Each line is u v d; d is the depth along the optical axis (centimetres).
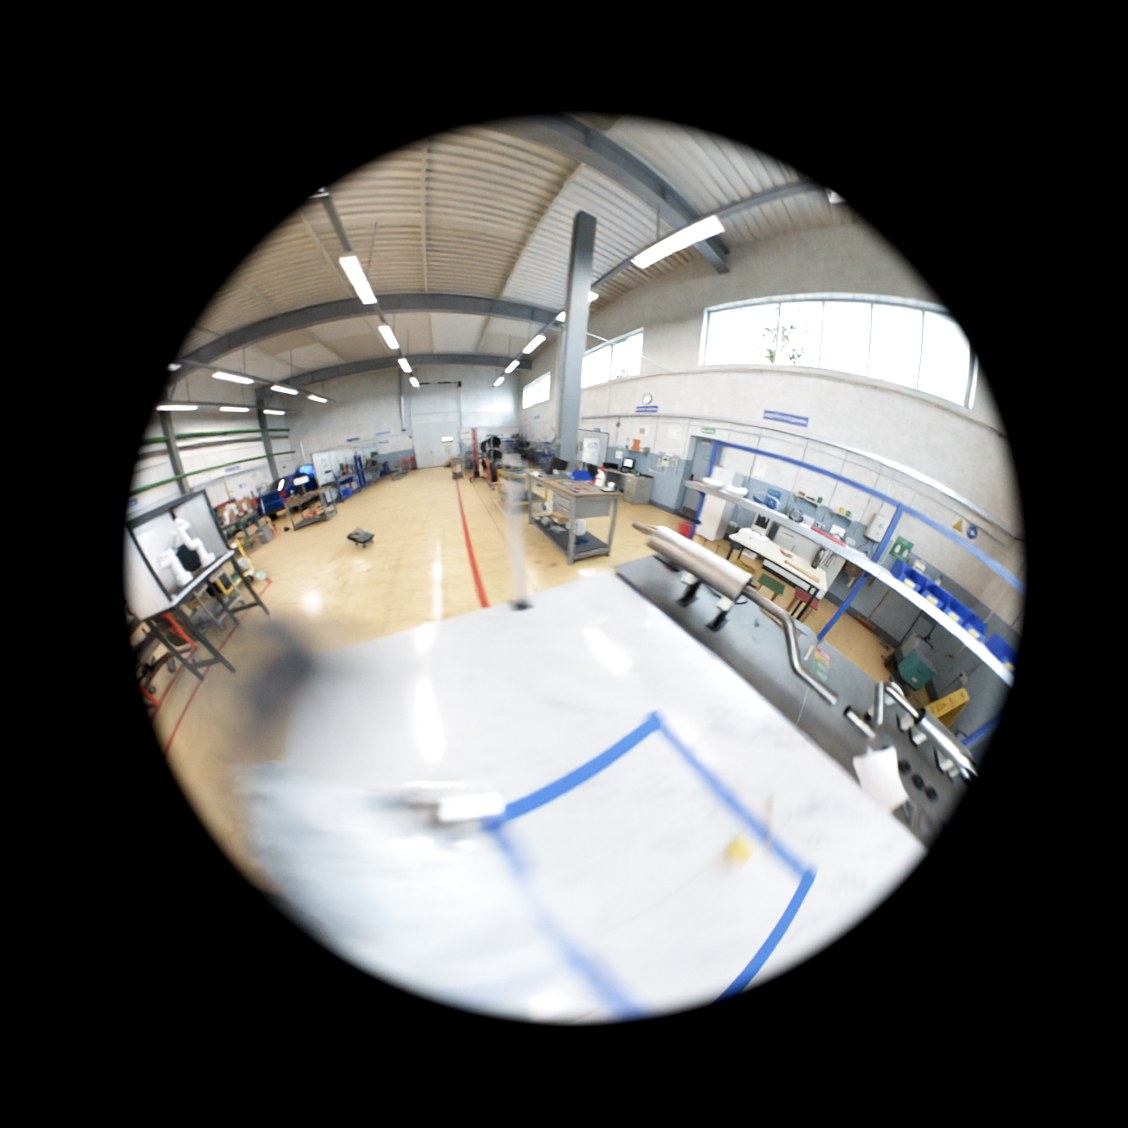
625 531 383.4
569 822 25.9
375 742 30.4
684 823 24.3
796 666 50.9
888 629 140.3
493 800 27.9
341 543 274.7
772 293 133.5
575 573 255.0
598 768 35.6
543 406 992.2
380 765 26.7
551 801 29.3
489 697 47.7
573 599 83.9
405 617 167.5
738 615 90.2
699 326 280.1
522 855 19.7
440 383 958.5
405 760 29.8
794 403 210.7
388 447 996.2
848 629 176.5
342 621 145.4
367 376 697.0
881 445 115.0
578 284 190.6
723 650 72.3
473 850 7.2
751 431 297.4
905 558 112.6
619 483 655.5
